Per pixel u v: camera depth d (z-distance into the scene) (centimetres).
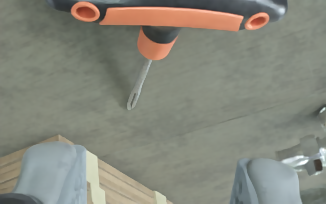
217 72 30.9
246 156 42.7
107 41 26.9
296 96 34.8
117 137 36.4
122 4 20.6
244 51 29.3
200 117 35.5
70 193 9.1
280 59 30.5
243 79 32.0
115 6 20.7
